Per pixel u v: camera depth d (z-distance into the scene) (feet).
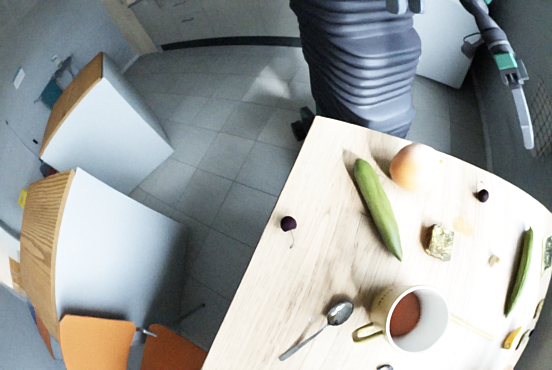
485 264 0.814
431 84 4.323
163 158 4.711
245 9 4.713
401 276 0.922
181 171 4.533
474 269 0.826
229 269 3.493
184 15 5.374
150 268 2.772
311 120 3.260
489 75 3.124
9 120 2.351
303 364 0.836
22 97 2.887
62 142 2.603
